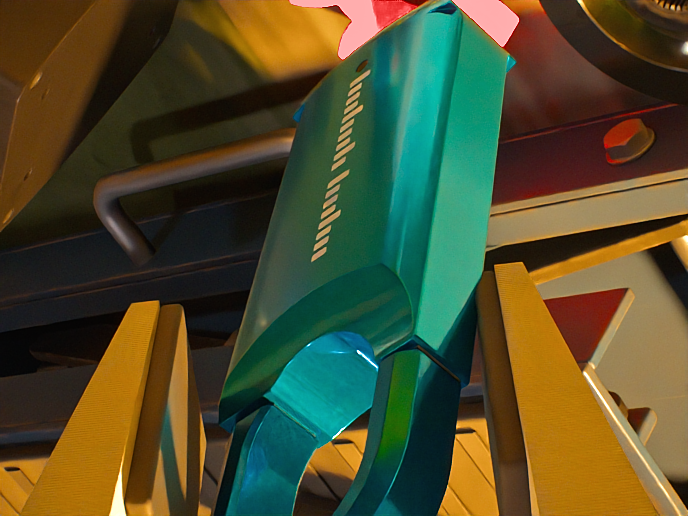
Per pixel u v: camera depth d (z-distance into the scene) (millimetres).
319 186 177
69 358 800
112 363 153
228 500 156
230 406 166
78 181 783
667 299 657
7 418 697
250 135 710
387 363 150
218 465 614
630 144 579
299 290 165
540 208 601
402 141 170
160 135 736
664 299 658
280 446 162
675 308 658
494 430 139
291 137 648
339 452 574
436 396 148
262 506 158
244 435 162
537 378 142
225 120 711
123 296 751
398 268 156
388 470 141
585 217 594
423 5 188
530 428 135
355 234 164
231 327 796
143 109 729
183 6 677
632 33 557
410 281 155
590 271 666
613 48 555
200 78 701
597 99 612
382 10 615
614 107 611
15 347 859
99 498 132
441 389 149
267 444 162
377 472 141
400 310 153
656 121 591
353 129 179
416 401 145
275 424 162
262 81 685
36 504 132
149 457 141
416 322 151
